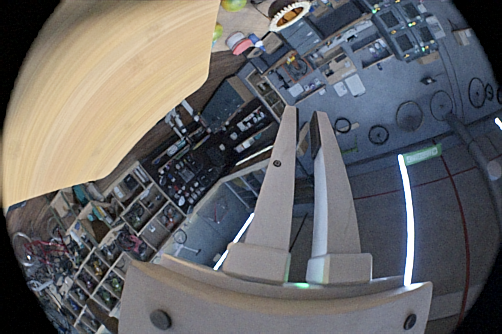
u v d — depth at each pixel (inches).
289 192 2.45
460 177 45.00
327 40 70.16
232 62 113.31
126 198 131.23
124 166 116.21
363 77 88.16
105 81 3.24
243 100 141.41
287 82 117.50
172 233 144.89
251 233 2.07
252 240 2.01
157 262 133.53
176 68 6.54
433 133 72.00
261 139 185.75
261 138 185.23
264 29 25.50
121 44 2.58
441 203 53.27
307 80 115.10
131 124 7.42
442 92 49.17
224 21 16.03
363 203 114.55
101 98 3.66
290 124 3.43
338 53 86.23
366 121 108.64
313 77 110.68
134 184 129.98
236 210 210.43
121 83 4.12
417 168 88.55
